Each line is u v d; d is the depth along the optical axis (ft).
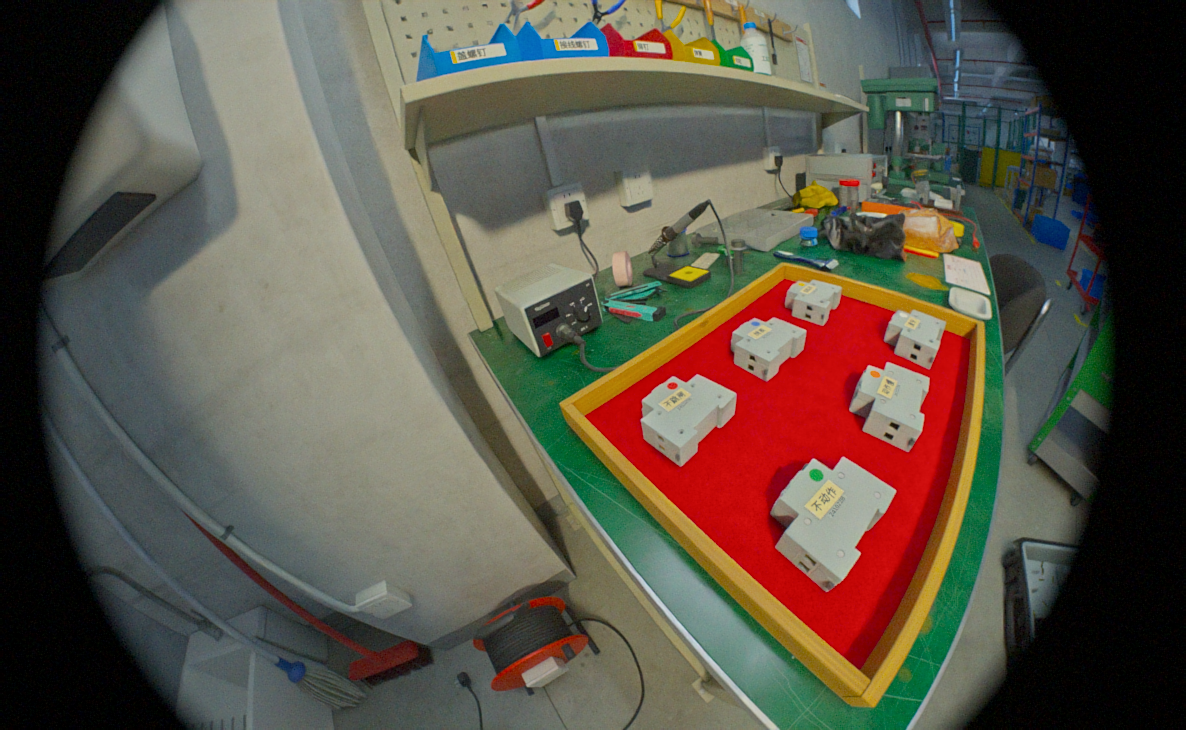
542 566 2.296
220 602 1.448
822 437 0.713
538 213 2.027
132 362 0.517
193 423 0.733
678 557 0.612
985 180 11.436
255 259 0.750
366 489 1.279
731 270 1.555
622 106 1.989
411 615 1.761
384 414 1.218
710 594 0.520
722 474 0.738
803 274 1.396
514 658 1.547
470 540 1.761
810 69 2.765
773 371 0.953
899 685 0.209
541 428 1.098
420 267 1.769
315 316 0.942
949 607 0.256
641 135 2.166
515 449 2.689
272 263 0.792
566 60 0.922
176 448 0.693
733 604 0.485
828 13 2.755
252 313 0.799
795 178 3.529
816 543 0.445
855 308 1.123
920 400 0.574
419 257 1.743
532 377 1.384
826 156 2.646
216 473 0.829
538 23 1.363
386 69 1.087
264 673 1.201
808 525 0.481
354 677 1.672
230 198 0.626
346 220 0.894
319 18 0.848
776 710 0.284
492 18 1.236
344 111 1.184
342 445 1.152
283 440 0.992
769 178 3.200
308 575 1.220
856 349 0.928
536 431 1.092
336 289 0.955
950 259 1.225
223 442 0.831
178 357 0.649
